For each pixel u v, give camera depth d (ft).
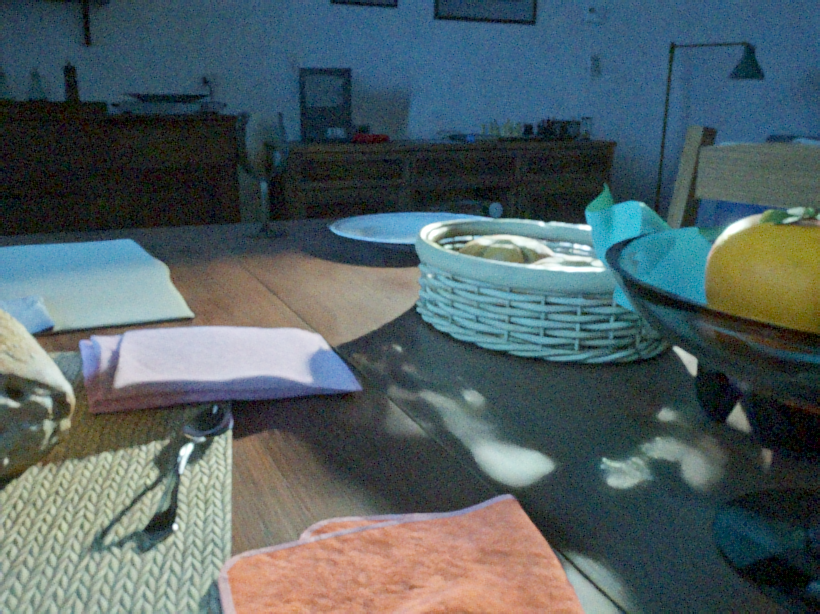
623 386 1.754
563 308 1.876
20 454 1.228
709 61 13.946
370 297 2.542
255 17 10.550
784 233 1.003
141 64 10.112
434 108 11.970
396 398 1.671
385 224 3.765
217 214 9.460
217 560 1.049
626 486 1.293
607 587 1.021
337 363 1.831
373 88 11.487
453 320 2.279
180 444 1.403
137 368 1.663
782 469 1.358
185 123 9.026
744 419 1.574
